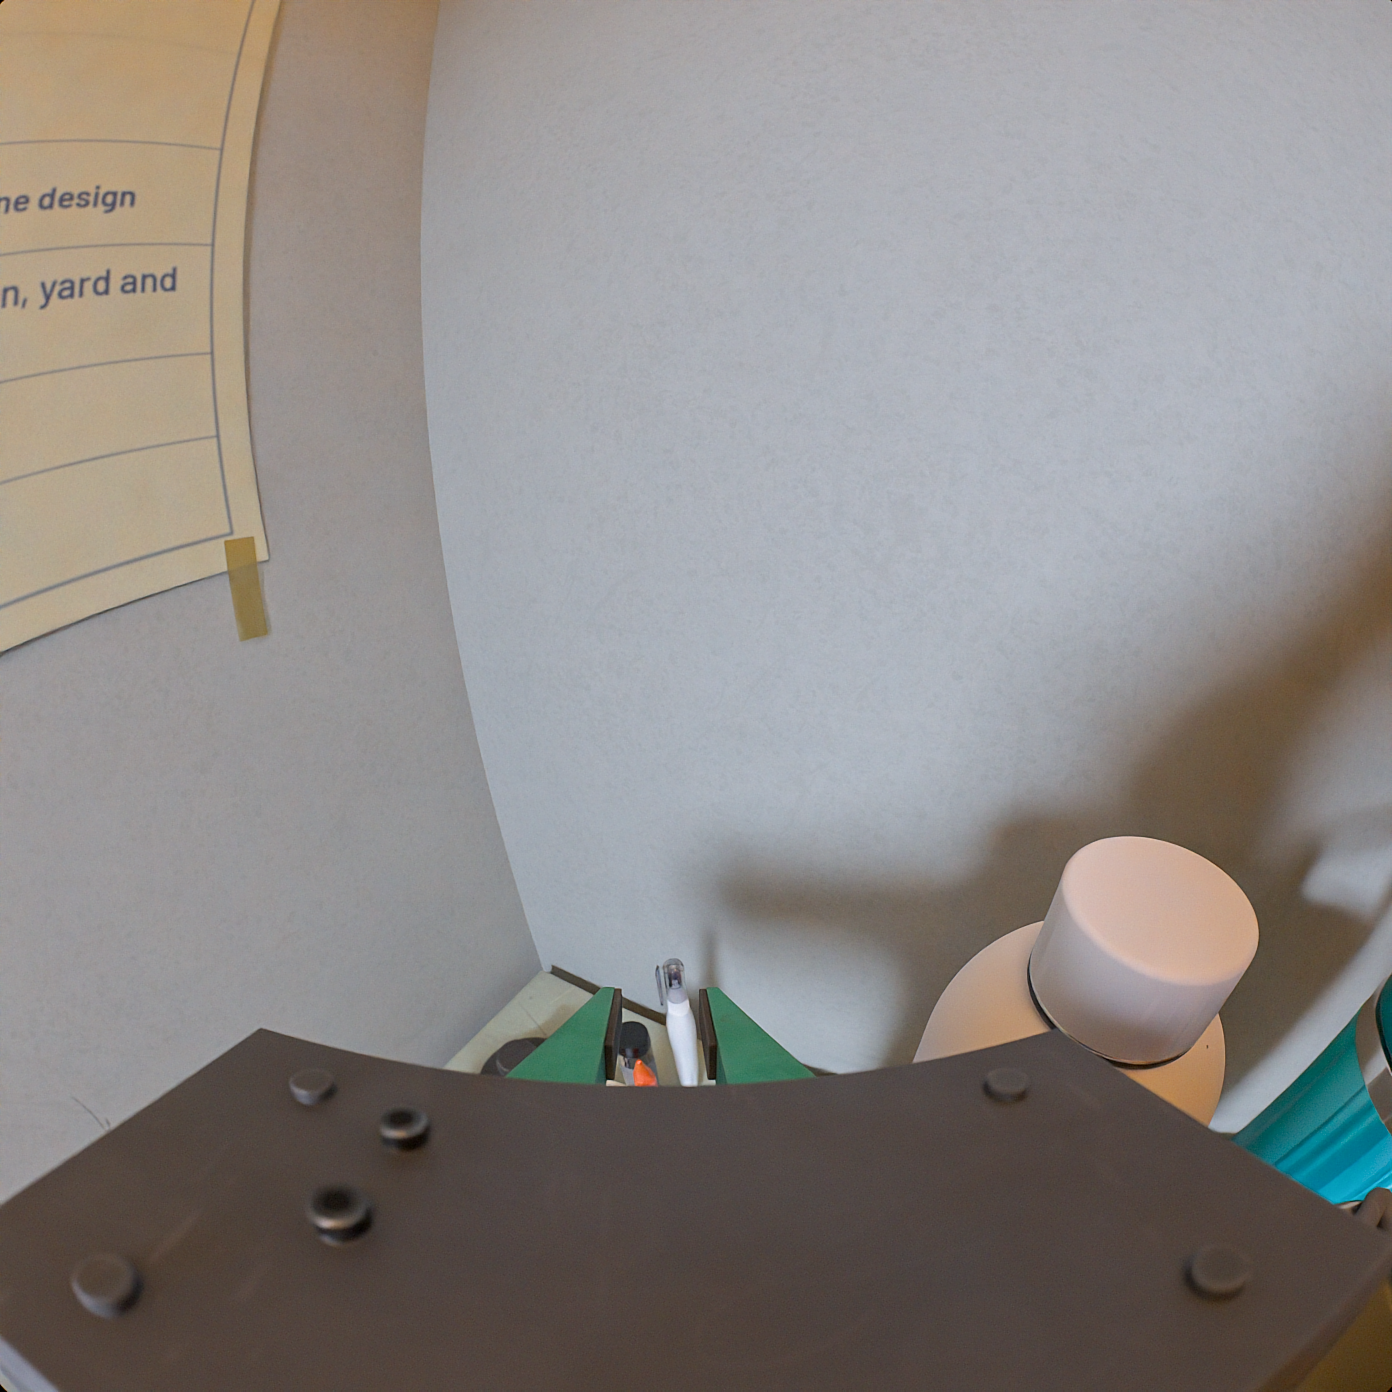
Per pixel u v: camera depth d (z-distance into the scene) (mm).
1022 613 180
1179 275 106
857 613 211
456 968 352
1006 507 170
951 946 242
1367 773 117
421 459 286
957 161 125
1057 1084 51
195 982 182
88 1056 119
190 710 187
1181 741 162
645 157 172
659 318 202
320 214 179
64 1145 89
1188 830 168
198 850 191
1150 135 85
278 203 157
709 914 312
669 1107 56
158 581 165
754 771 261
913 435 177
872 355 172
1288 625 127
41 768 121
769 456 205
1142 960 67
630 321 208
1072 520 160
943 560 188
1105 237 114
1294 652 128
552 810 347
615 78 157
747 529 220
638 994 385
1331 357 84
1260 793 147
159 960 166
